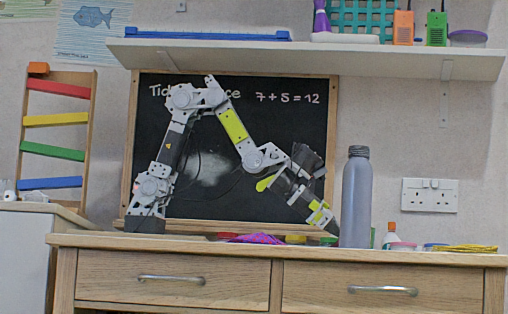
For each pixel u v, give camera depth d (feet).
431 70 9.397
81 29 10.150
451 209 9.416
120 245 7.771
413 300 7.559
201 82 9.889
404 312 7.550
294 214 9.563
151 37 9.322
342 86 9.767
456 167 9.511
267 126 9.741
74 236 7.822
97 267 7.860
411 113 9.648
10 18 10.258
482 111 9.578
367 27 9.581
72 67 10.095
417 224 9.455
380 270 7.626
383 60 9.202
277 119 9.743
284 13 9.959
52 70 9.721
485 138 9.530
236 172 9.694
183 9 10.061
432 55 8.960
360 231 7.685
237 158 9.085
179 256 7.808
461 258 7.479
